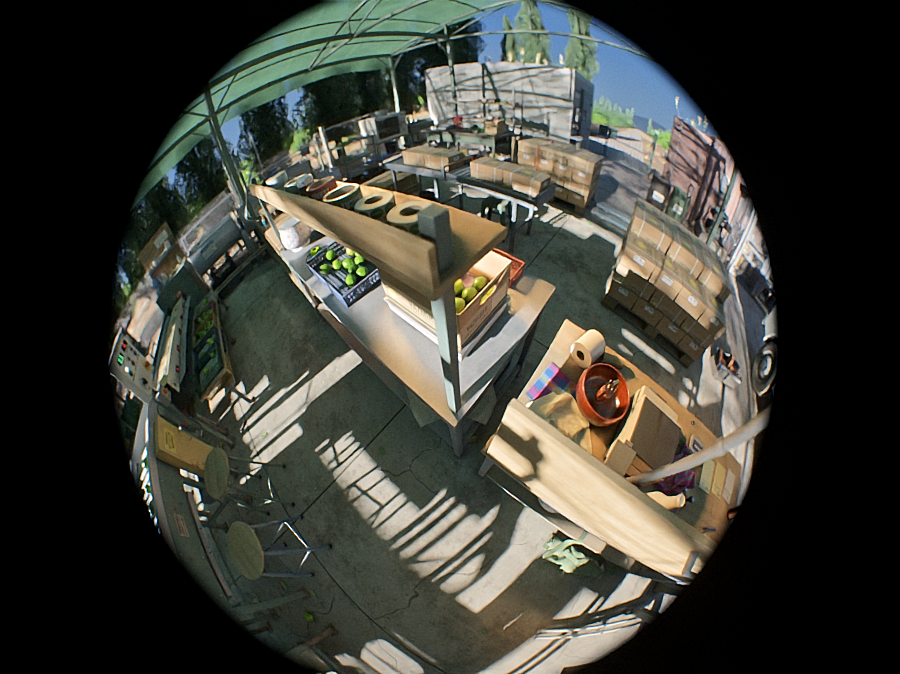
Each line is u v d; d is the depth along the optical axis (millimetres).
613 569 793
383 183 3279
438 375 841
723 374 1199
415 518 1221
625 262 1542
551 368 828
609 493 286
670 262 1345
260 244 3558
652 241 1430
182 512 478
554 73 2544
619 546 426
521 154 2916
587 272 2244
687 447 518
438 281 300
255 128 3487
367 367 1844
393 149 4760
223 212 3932
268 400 1731
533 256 2425
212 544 889
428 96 4705
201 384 1432
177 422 975
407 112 7277
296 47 1141
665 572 294
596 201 3285
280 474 1372
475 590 926
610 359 778
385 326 984
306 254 1411
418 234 381
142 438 586
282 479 1351
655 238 1390
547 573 921
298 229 1338
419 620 814
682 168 2508
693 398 1305
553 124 3504
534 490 603
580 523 523
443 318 396
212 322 1898
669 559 238
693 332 1270
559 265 2323
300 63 1992
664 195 2821
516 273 1014
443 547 1107
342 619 777
